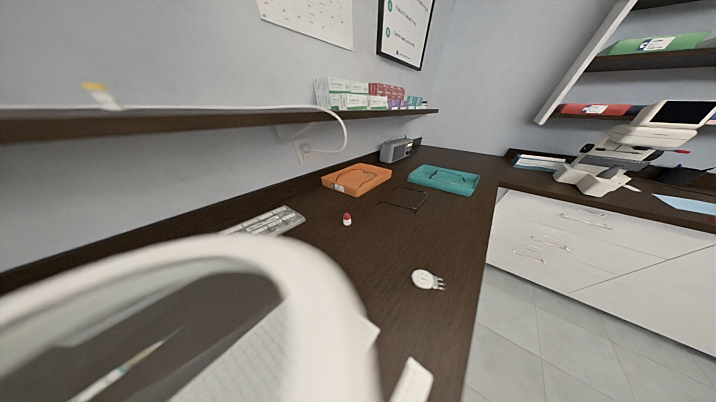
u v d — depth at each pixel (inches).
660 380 28.38
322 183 26.78
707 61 22.68
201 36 11.86
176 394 7.66
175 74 11.74
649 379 28.45
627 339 33.35
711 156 29.45
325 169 26.83
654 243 24.76
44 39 8.23
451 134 50.61
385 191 25.94
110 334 9.52
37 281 10.82
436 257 14.94
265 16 13.79
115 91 10.29
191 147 14.08
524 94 37.50
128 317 10.28
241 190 18.87
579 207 27.17
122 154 11.55
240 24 13.04
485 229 18.52
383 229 18.08
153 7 10.01
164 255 3.84
